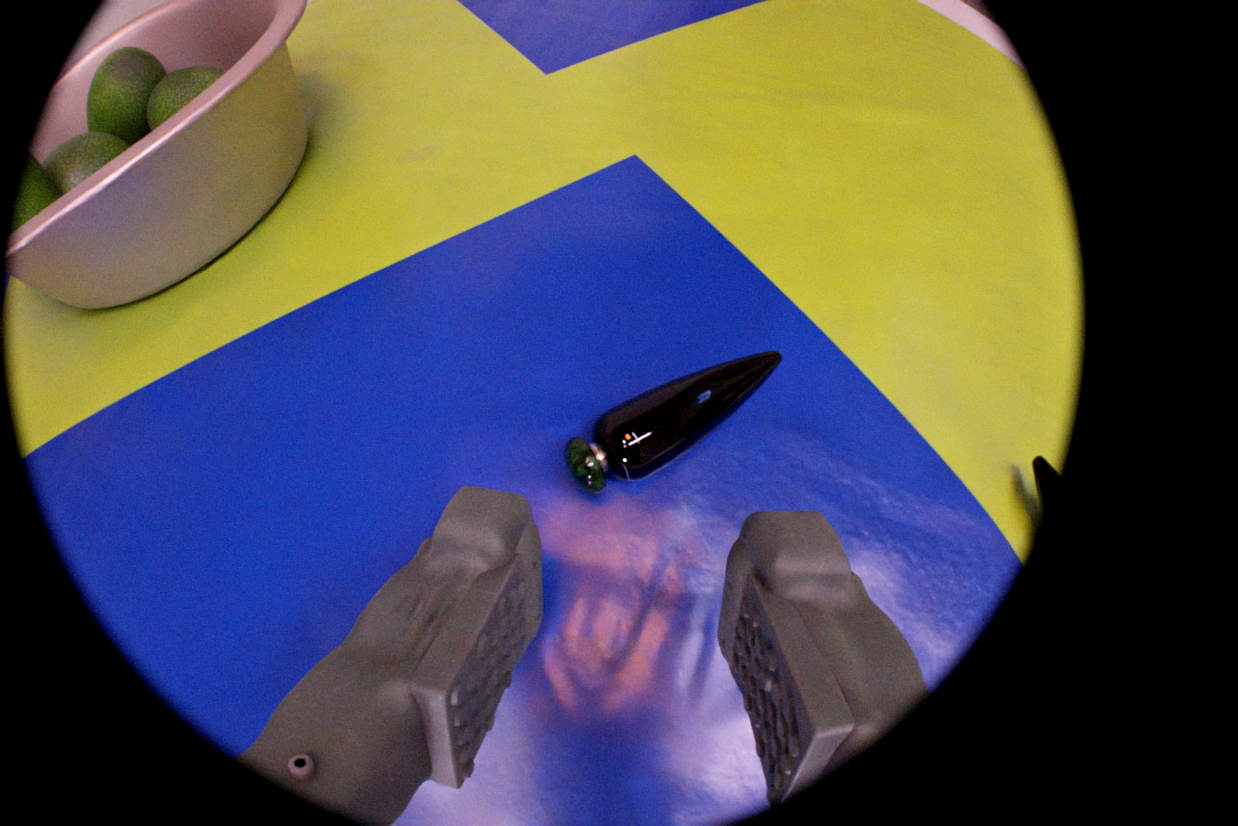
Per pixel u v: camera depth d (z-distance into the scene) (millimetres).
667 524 145
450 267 217
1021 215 195
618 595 136
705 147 243
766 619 65
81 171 213
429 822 105
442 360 189
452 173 255
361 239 234
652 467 139
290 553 153
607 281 201
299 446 175
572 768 112
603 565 141
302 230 244
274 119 232
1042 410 145
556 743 116
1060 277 173
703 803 102
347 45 369
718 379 150
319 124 303
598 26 332
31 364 218
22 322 240
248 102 209
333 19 409
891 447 148
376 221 240
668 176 233
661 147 247
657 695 120
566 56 312
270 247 240
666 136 251
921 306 176
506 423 171
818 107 253
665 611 132
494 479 160
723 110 259
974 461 141
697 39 308
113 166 156
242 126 210
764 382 158
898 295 180
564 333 189
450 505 84
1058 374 151
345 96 319
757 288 190
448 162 261
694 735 113
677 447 141
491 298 204
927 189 210
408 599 71
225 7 282
